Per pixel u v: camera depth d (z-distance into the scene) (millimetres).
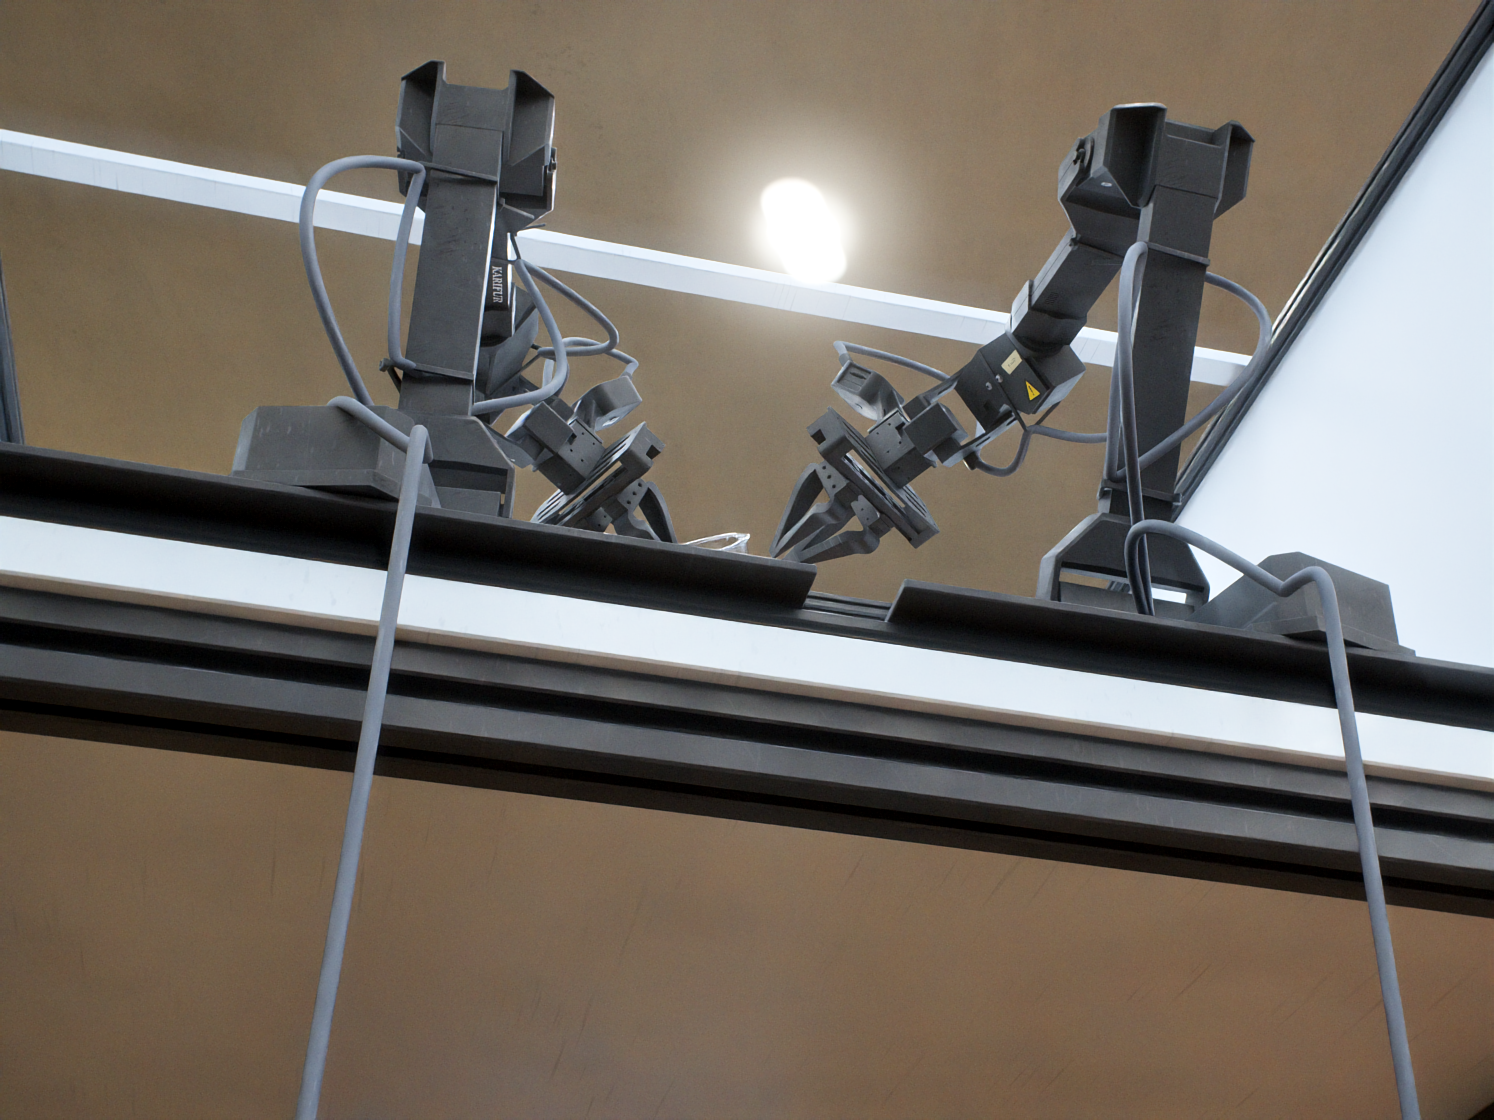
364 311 3575
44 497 942
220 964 1243
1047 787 980
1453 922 1168
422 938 1210
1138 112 1278
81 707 904
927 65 3098
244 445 971
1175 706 1012
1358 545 1838
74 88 3174
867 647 988
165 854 1124
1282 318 2036
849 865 1124
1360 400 1878
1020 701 991
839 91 3143
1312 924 1174
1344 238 1926
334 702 916
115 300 3566
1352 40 3050
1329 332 1967
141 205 3375
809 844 1104
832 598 2459
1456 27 3030
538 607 956
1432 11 3006
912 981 1251
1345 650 1033
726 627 975
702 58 3095
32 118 3227
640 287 3510
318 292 1078
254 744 929
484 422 1606
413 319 1219
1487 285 1679
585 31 3057
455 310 1225
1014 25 3034
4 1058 1368
